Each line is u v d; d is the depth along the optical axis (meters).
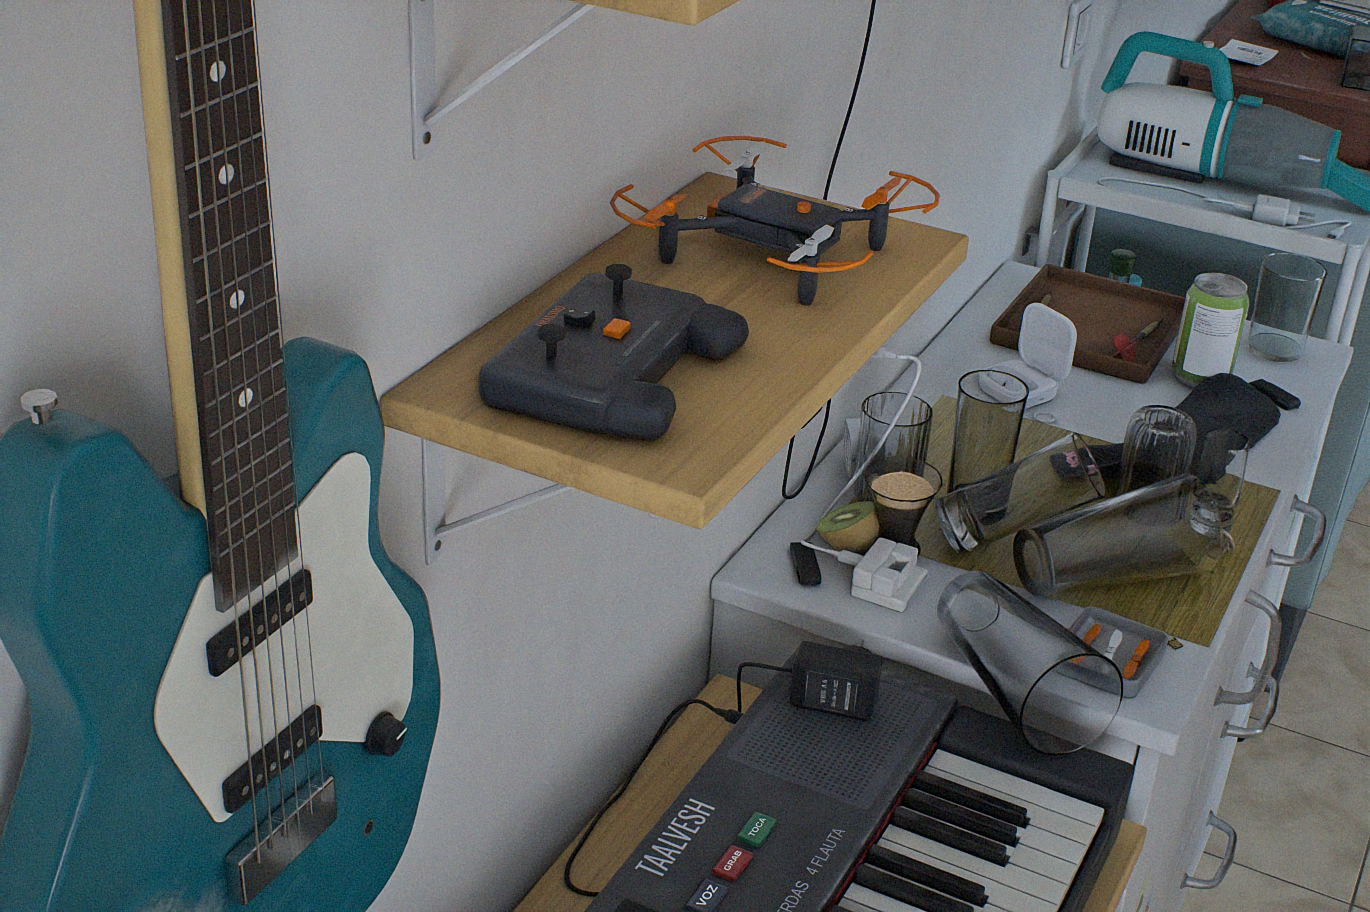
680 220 1.178
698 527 0.951
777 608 1.558
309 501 0.848
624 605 1.431
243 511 0.795
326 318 0.954
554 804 1.418
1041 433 1.826
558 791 1.417
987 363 1.955
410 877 1.228
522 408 0.998
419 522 1.103
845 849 1.286
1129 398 1.903
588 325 1.040
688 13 0.817
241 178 0.722
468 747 1.252
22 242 0.743
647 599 1.471
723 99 1.329
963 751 1.405
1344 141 2.725
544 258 1.152
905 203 1.787
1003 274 2.155
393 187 0.976
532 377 0.991
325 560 0.875
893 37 1.620
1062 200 2.387
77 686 0.739
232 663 0.819
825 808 1.322
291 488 0.823
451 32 0.984
